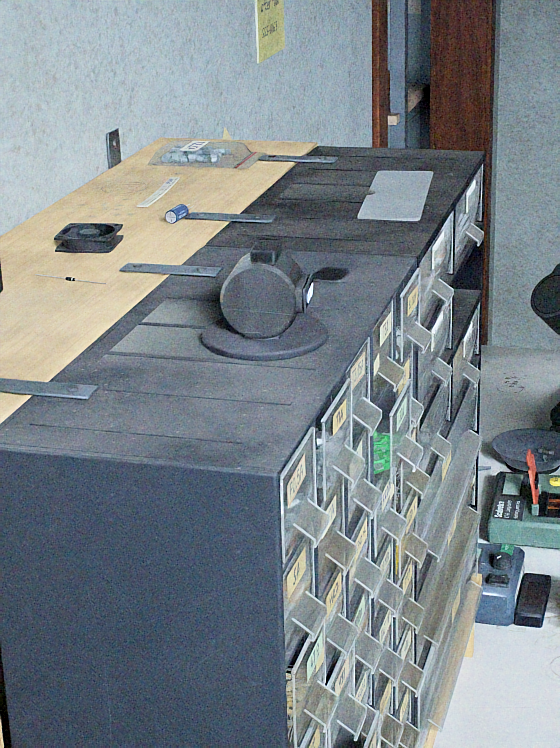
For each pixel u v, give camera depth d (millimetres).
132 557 690
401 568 990
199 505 669
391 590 962
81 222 1063
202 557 679
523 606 1487
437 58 3401
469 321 1220
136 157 1258
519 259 3770
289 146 1281
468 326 1297
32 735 747
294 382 755
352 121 2093
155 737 725
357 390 850
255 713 703
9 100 1039
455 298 1263
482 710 1347
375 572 969
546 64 3572
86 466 678
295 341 798
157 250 989
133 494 677
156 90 1322
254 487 657
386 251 971
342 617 830
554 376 2121
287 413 716
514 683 1386
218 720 711
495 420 1976
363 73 2140
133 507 679
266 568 671
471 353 1306
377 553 903
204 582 684
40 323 854
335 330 828
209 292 900
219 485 662
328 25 1917
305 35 1808
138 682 716
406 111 3322
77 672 724
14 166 1055
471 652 1427
